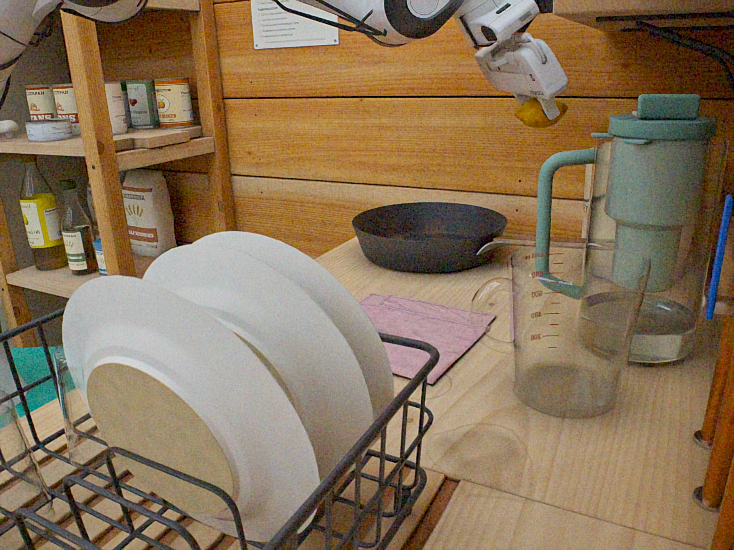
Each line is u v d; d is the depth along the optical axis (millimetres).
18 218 1422
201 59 1261
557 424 518
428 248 865
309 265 351
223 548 401
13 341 1413
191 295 355
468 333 688
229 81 1300
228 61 1284
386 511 424
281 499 312
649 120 552
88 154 1060
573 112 986
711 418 472
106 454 349
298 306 327
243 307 338
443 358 630
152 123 1335
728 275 656
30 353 915
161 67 1380
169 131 1241
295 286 324
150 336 292
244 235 366
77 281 1277
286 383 339
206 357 283
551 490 438
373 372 365
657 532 394
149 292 287
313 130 1239
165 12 1322
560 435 503
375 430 310
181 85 1274
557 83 756
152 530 411
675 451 475
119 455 351
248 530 349
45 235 1327
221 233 376
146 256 1436
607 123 966
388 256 901
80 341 334
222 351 279
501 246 1024
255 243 363
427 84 1090
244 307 338
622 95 942
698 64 878
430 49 1066
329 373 337
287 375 339
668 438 492
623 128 564
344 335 359
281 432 286
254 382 279
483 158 1086
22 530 306
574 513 414
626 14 580
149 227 1402
